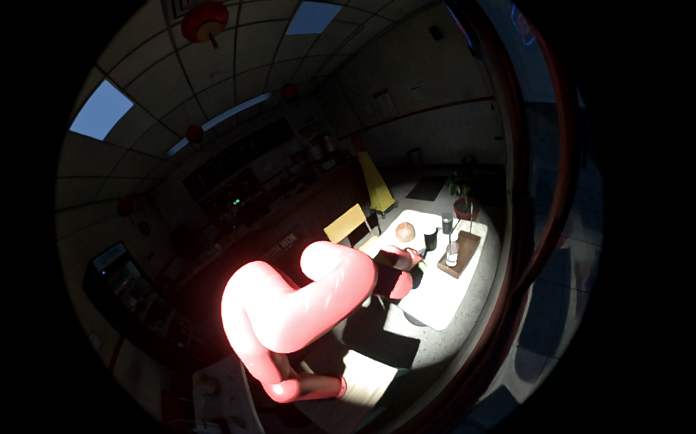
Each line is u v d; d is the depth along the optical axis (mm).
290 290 155
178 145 1788
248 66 1344
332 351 440
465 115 1604
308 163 4008
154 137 1115
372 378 289
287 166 4048
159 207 2379
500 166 1505
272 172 3870
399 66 1875
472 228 590
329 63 2333
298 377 213
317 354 446
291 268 2176
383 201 2253
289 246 2065
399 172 3438
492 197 1322
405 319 962
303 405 238
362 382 286
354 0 639
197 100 1291
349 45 1787
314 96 4061
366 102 3040
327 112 4257
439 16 628
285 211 1999
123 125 444
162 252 1902
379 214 2448
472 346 298
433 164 2745
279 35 1013
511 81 258
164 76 520
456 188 1211
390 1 624
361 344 939
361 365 349
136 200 1588
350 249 223
